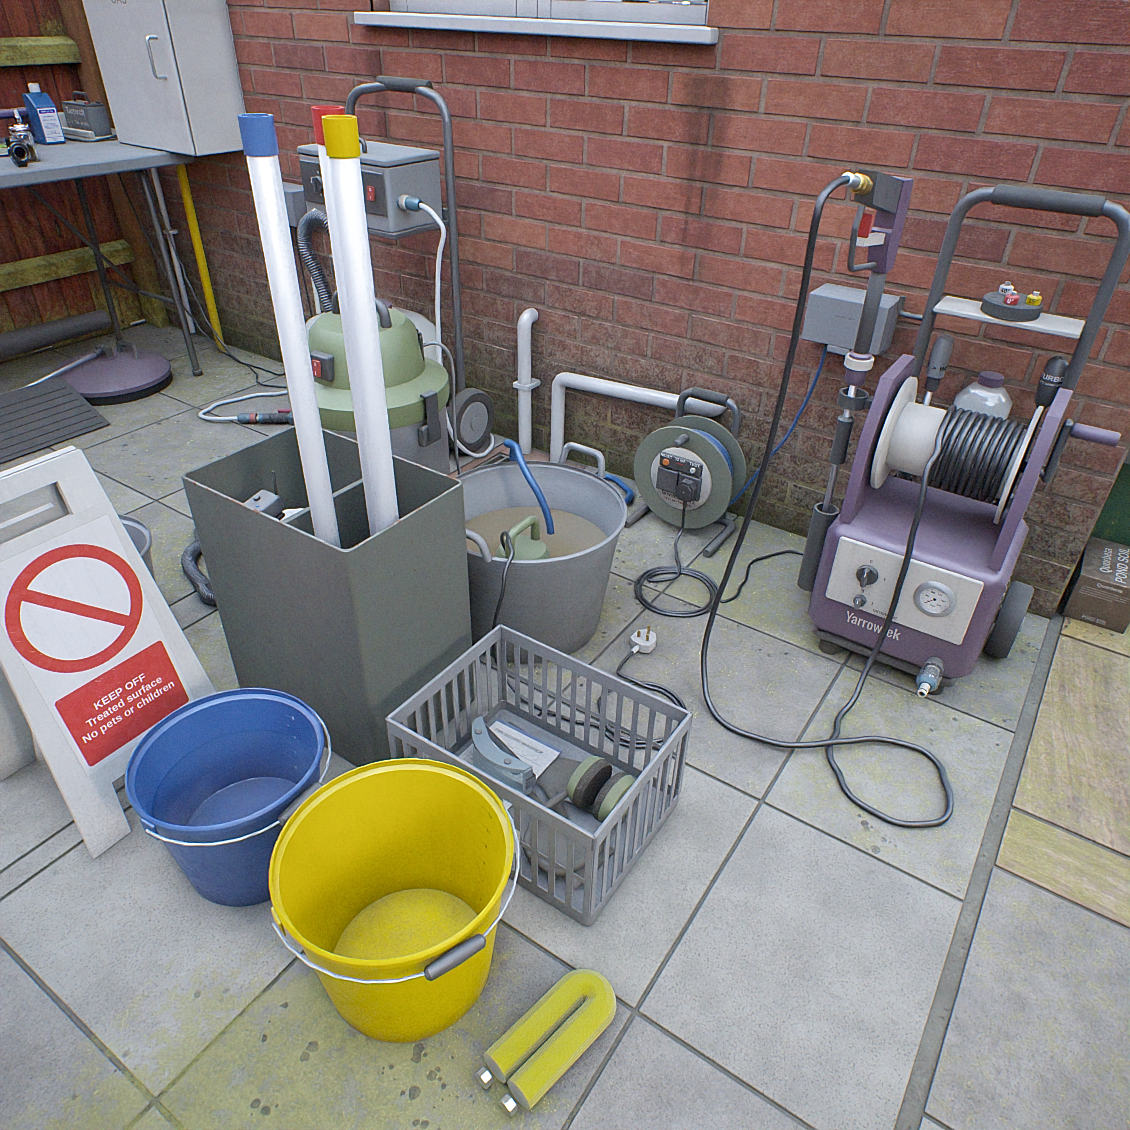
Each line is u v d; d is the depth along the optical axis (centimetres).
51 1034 111.2
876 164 169.6
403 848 125.8
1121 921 129.1
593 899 122.2
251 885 123.8
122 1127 102.3
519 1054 107.1
